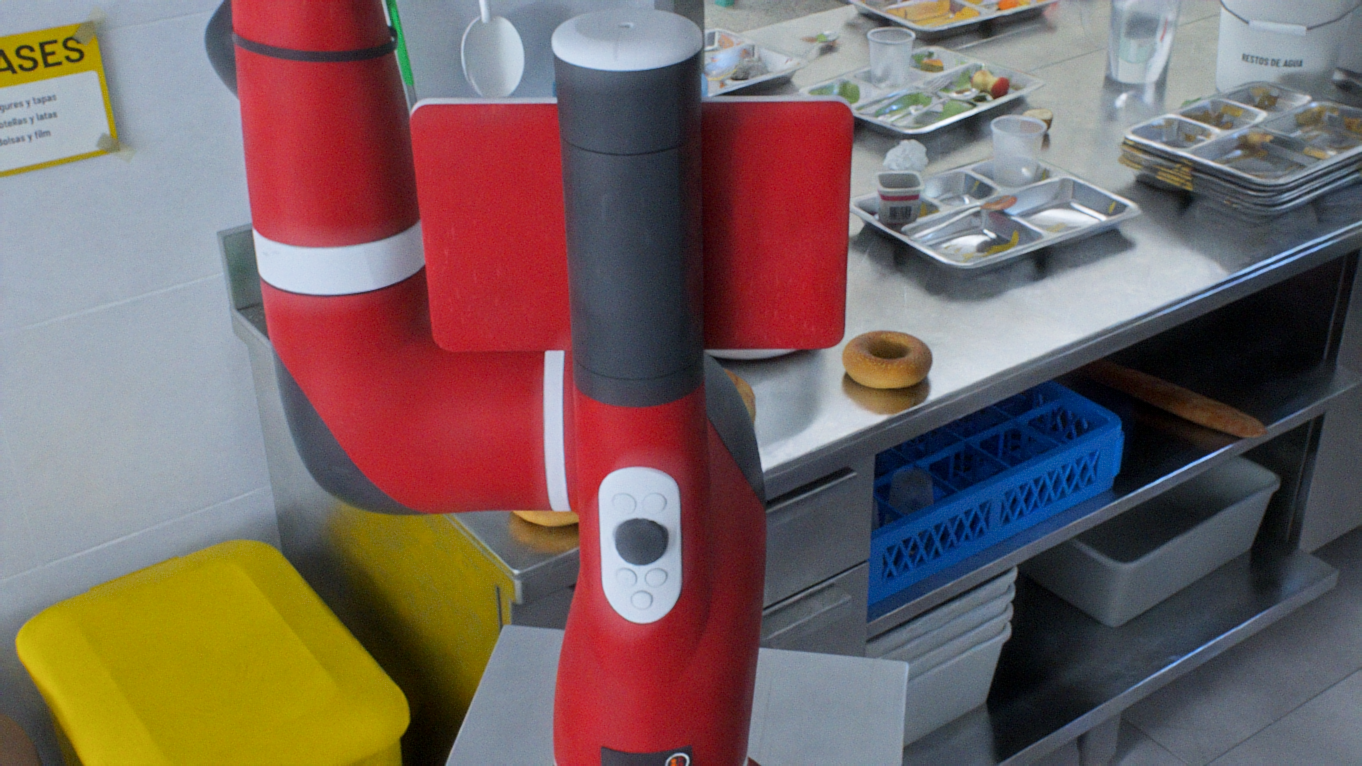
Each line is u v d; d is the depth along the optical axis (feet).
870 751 4.206
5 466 6.430
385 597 6.229
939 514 6.825
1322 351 8.540
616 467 3.262
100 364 6.487
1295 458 8.894
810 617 6.034
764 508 3.615
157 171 6.306
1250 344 8.676
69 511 6.666
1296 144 7.448
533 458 3.462
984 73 8.606
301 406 3.486
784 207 3.173
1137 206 7.187
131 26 6.038
